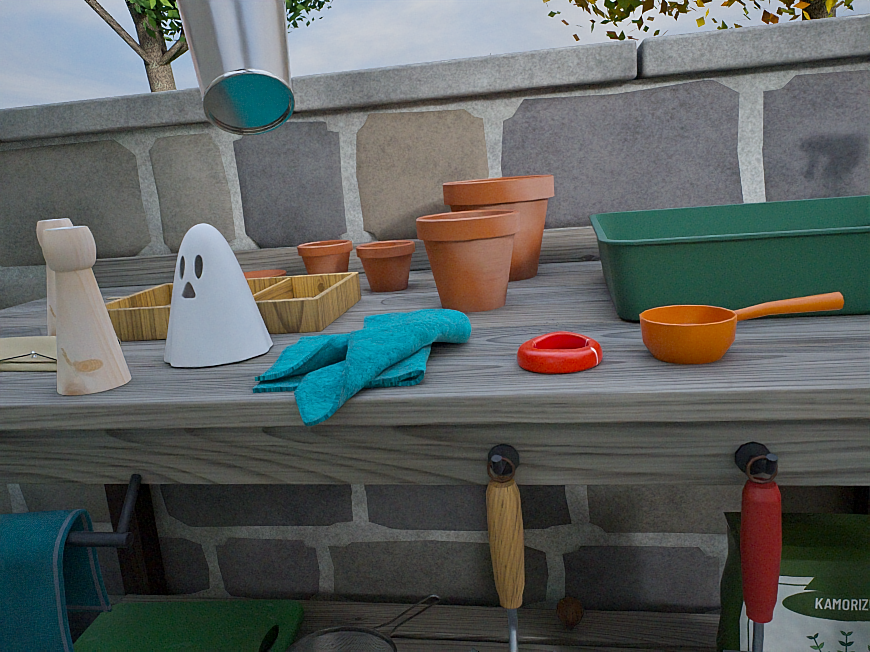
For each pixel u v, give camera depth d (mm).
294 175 1285
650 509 1311
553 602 1397
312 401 572
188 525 1504
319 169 1277
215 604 1353
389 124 1237
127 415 618
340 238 1308
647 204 1195
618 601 1364
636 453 586
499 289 875
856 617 811
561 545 1367
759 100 1137
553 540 1368
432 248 864
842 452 557
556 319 797
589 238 1198
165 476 671
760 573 548
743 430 567
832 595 812
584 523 1349
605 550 1348
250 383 644
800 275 699
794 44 1085
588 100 1177
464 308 872
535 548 1378
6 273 1446
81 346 649
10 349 788
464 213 945
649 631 1220
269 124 606
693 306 646
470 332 714
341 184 1284
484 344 713
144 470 673
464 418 565
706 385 539
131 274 1361
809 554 817
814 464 563
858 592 806
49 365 750
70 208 1376
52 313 919
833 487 1245
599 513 1331
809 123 1123
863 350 593
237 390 626
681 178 1177
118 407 618
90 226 1378
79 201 1369
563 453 597
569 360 593
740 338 659
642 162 1179
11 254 1423
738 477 576
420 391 581
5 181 1392
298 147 1273
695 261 711
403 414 573
